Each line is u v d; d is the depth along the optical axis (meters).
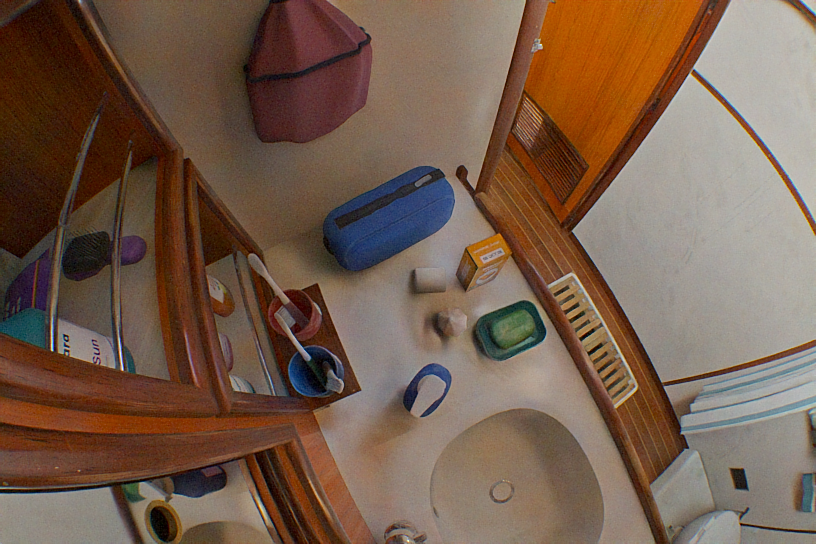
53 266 0.100
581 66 0.980
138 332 0.206
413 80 0.384
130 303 0.216
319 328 0.453
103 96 0.167
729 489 0.741
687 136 0.705
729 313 0.750
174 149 0.268
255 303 0.489
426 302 0.528
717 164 0.639
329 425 0.447
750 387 0.617
